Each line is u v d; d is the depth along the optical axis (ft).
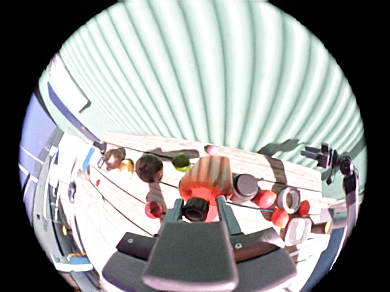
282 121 0.888
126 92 1.185
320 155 0.537
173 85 1.012
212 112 1.189
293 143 1.012
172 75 0.897
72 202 5.005
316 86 0.292
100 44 0.332
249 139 1.374
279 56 0.337
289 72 0.385
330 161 0.428
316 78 0.224
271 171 1.296
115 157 1.603
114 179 1.808
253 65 0.537
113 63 0.706
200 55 0.596
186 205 0.390
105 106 1.596
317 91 0.319
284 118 0.839
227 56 0.547
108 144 2.405
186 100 1.138
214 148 1.486
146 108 1.439
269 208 1.092
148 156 1.323
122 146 2.206
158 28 0.366
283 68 0.402
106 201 1.621
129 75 0.899
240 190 0.888
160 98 1.236
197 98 1.107
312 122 0.588
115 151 1.635
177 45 0.541
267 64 0.456
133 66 0.792
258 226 1.031
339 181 0.698
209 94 0.968
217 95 0.980
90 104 1.595
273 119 0.892
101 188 1.792
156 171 1.321
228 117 1.173
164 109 1.409
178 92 1.103
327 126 0.451
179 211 0.368
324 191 1.455
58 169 4.521
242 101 0.938
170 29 0.378
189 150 1.726
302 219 0.773
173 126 1.740
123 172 1.584
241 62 0.560
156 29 0.378
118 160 1.656
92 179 1.998
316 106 0.434
